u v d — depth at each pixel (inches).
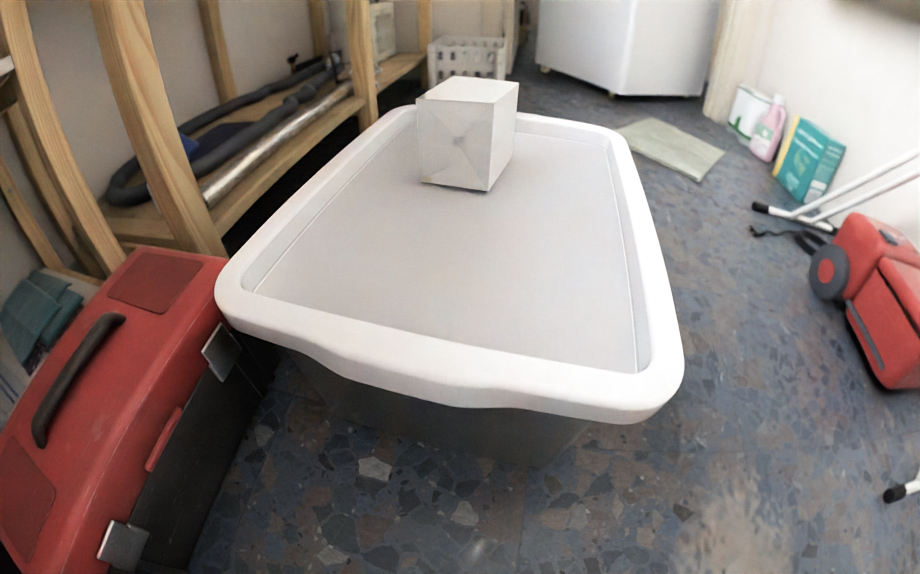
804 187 31.78
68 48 14.84
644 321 9.18
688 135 43.73
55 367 9.13
